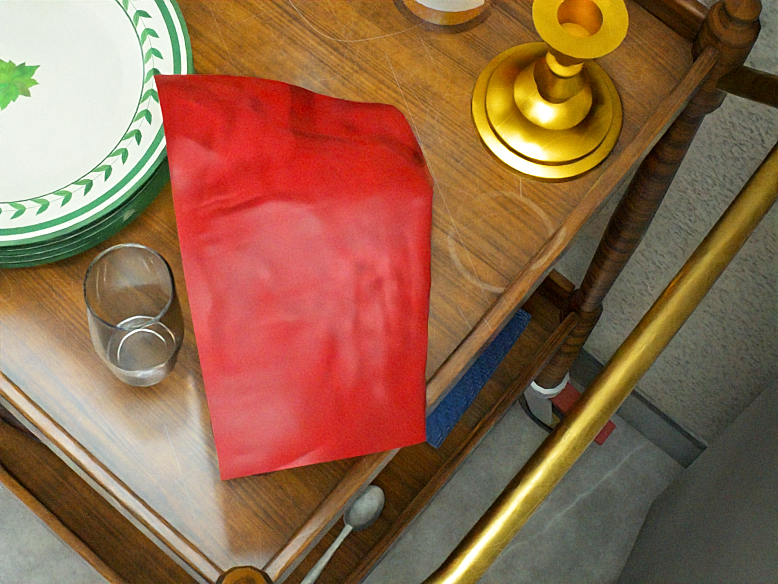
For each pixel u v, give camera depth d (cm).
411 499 125.9
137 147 83.5
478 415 129.0
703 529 114.3
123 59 86.8
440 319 84.2
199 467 80.7
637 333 75.8
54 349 83.7
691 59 91.2
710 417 142.2
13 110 85.6
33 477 127.1
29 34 87.8
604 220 130.2
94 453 81.1
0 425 129.1
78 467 78.0
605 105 88.2
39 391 82.6
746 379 131.6
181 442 81.3
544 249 82.7
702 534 113.6
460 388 127.9
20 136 84.9
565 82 84.3
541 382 144.5
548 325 132.4
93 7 88.4
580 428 73.5
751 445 111.0
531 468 72.8
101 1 88.2
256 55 91.6
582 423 73.6
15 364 83.3
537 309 133.1
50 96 86.0
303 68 91.1
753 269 117.9
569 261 140.6
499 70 89.4
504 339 130.7
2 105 85.8
